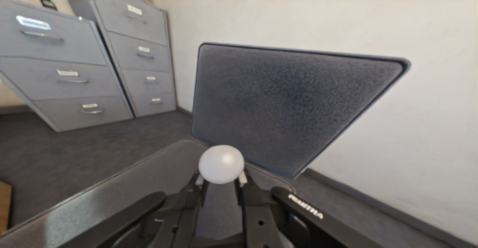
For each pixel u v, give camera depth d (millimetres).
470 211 488
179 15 920
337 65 187
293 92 228
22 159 620
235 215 229
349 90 193
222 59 266
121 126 1036
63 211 201
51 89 727
